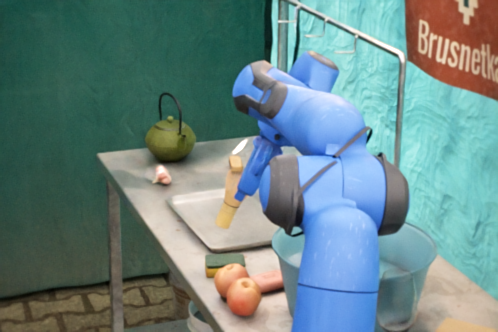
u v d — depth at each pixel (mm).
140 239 4249
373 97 3600
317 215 1462
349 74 3759
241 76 1889
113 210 3393
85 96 3987
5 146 3939
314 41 3978
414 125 3353
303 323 1439
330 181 1503
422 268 2226
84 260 4192
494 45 2717
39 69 3902
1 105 3884
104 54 3948
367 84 3620
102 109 4017
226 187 2097
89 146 4054
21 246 4084
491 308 2411
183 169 3241
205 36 4070
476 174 3033
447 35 2949
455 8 2903
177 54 4068
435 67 3003
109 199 3376
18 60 3851
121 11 3923
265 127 2007
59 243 4141
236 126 4254
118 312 3517
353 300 1420
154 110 4105
